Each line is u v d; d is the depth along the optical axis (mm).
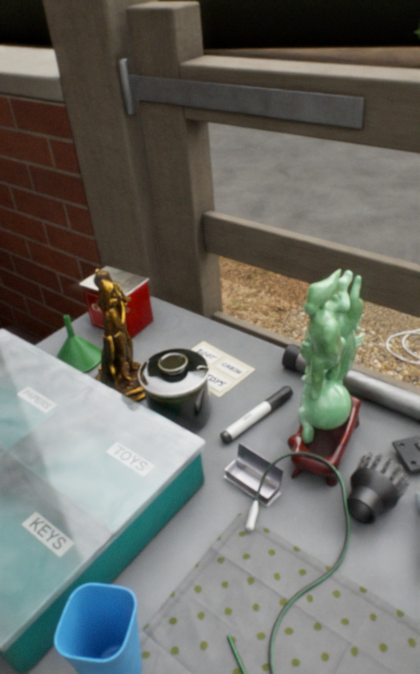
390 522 640
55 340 984
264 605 571
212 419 796
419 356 2023
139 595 590
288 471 710
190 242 1109
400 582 581
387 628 543
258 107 846
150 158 1059
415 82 693
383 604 562
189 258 1136
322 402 661
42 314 1676
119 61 962
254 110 854
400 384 995
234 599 578
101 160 1131
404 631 540
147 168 1118
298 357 849
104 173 1146
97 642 530
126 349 823
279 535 636
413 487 677
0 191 1458
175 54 900
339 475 649
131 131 1054
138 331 979
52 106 1143
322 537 630
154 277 1243
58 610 538
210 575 602
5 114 1264
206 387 755
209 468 723
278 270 1030
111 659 443
